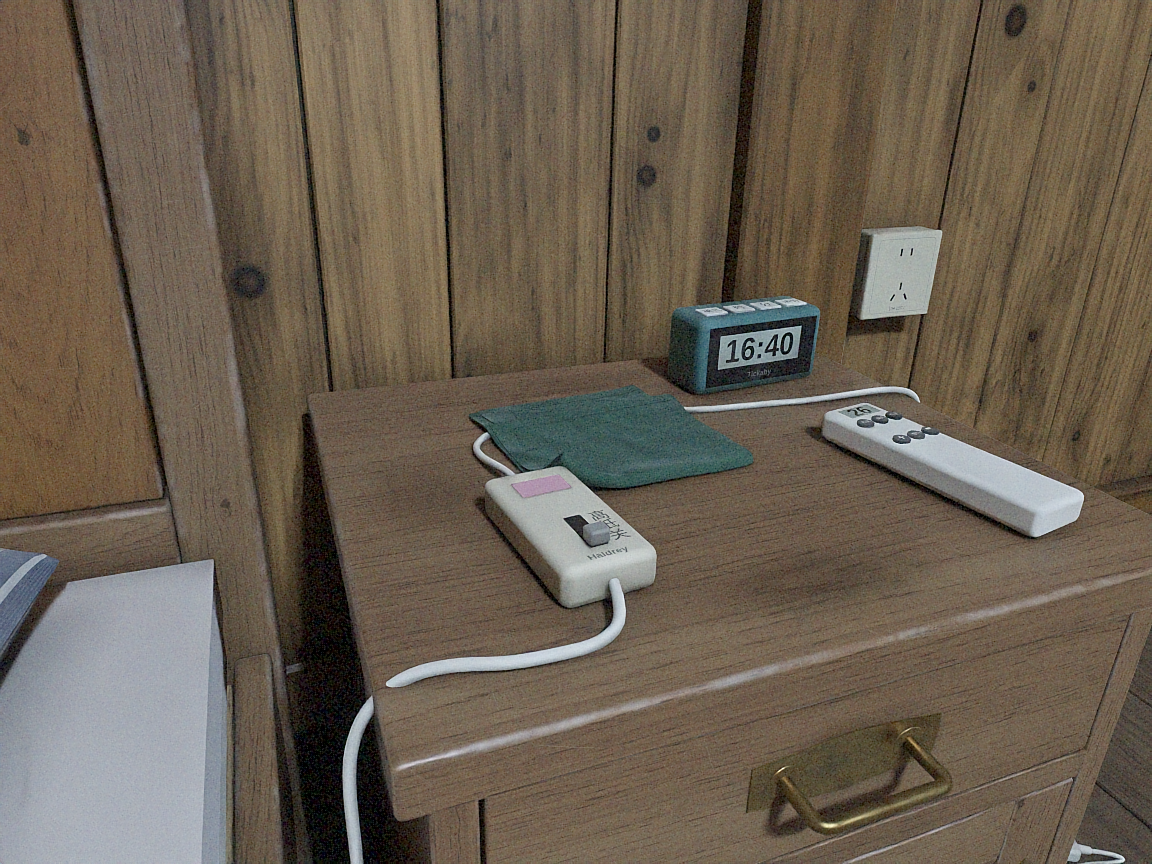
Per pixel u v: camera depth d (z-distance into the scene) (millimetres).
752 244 769
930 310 909
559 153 694
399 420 612
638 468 521
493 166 678
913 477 526
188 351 565
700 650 373
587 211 722
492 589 414
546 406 634
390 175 651
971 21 790
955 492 501
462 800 324
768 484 528
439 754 314
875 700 423
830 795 440
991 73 821
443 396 659
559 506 446
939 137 827
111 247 542
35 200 516
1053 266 953
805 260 797
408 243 676
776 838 437
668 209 749
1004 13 800
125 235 526
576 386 687
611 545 410
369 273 673
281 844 508
